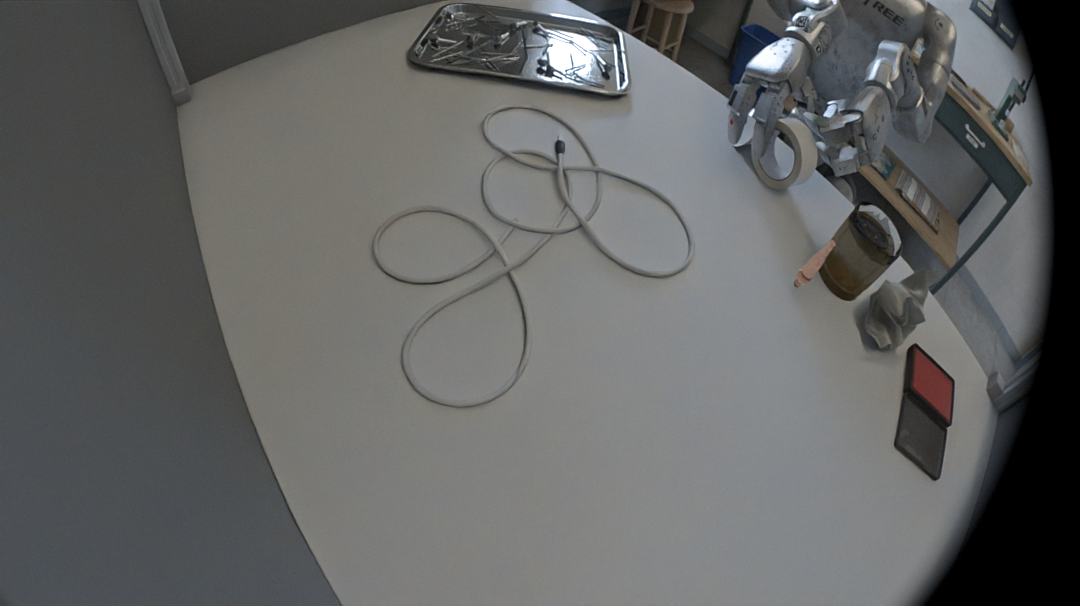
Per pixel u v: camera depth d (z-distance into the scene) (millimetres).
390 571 249
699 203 468
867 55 476
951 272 1028
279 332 373
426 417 327
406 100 591
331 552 256
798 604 185
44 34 159
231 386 316
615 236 438
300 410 328
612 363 351
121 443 123
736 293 389
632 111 579
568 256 423
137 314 199
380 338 371
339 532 266
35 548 50
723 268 409
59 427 90
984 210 1024
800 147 416
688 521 258
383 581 244
